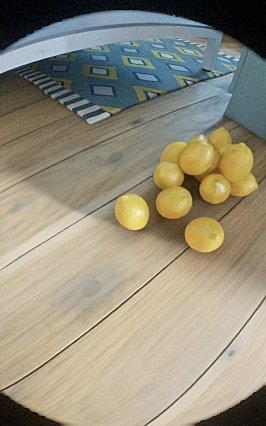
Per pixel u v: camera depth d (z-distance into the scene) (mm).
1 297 293
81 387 235
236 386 234
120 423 210
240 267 333
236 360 255
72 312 288
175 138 521
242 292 309
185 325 282
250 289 312
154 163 465
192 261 337
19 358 249
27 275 315
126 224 324
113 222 374
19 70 785
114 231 364
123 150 487
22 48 354
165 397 231
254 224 382
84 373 245
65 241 350
